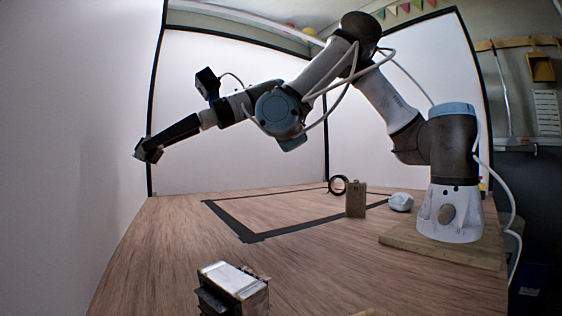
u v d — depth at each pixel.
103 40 0.146
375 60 0.868
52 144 0.084
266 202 0.634
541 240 0.327
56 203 0.088
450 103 0.200
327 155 1.233
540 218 0.366
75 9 0.064
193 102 0.817
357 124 1.028
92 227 0.156
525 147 0.466
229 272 0.134
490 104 0.688
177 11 1.264
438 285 0.133
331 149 1.218
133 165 0.442
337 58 0.259
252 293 0.108
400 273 0.175
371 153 0.961
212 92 0.347
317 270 0.211
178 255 0.242
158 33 0.643
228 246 0.286
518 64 0.414
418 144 0.287
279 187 1.020
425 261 0.186
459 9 0.658
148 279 0.171
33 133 0.058
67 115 0.105
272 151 1.042
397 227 0.289
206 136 0.857
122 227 0.285
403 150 0.343
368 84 0.338
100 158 0.201
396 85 0.790
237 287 0.114
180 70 0.772
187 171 0.816
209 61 0.841
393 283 0.160
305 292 0.169
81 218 0.131
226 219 0.436
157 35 0.628
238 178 0.945
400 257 0.211
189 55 0.786
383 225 0.346
